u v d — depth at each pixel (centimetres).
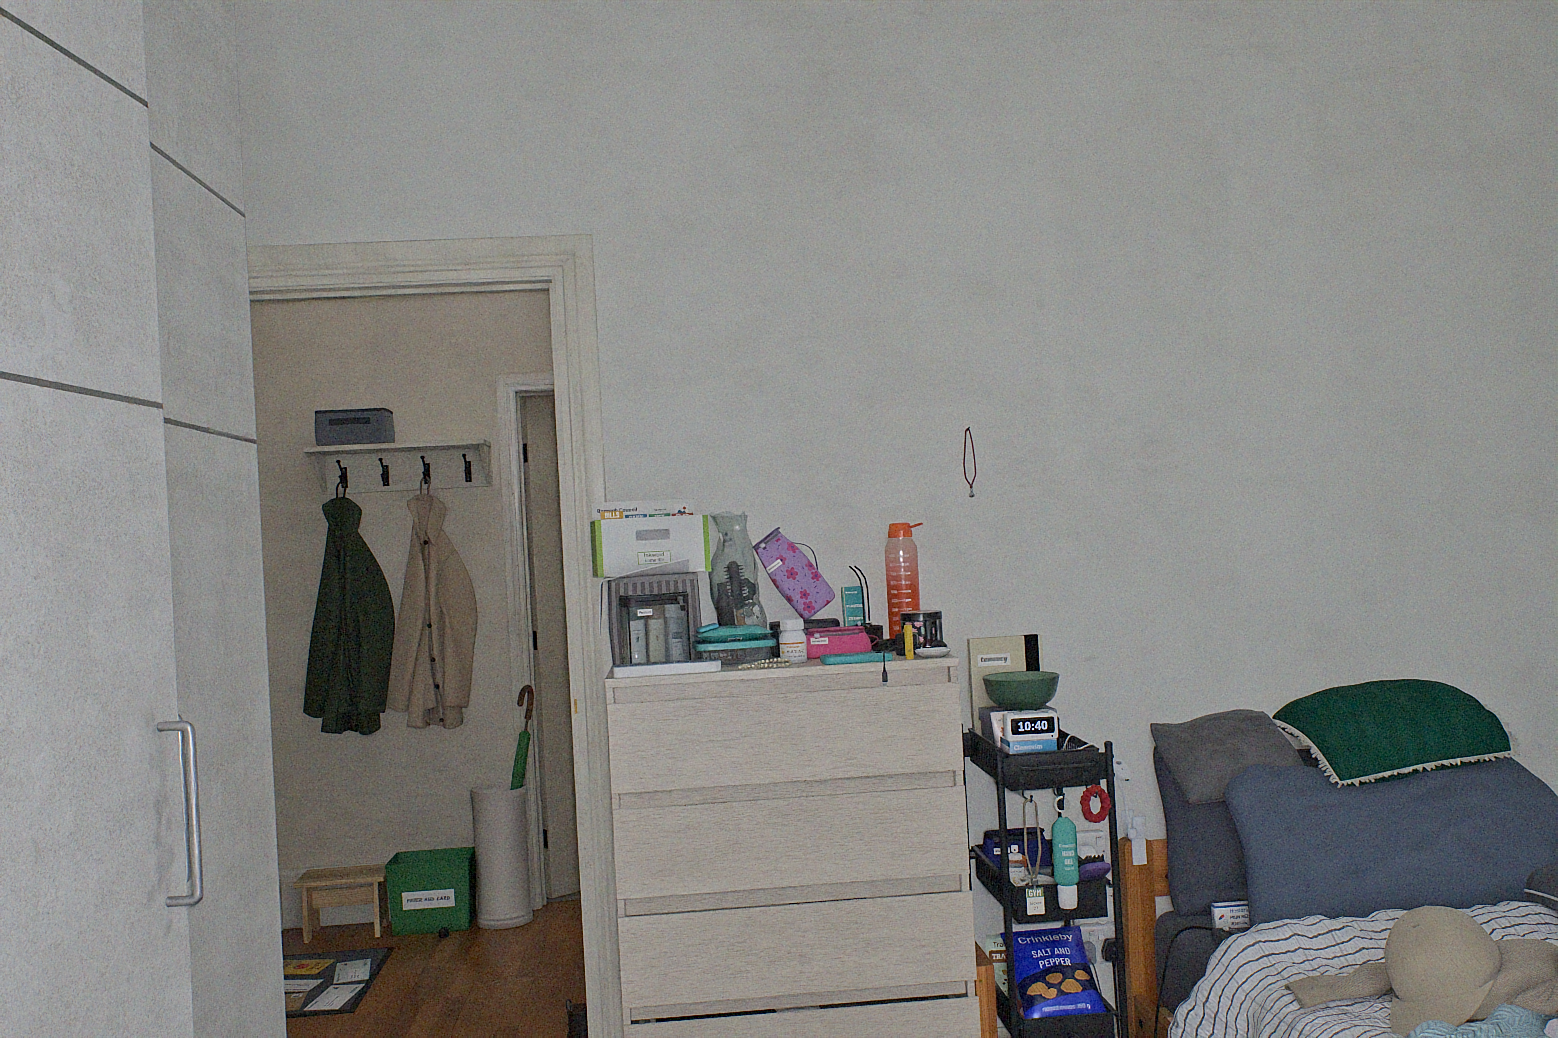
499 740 509.1
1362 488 314.5
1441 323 316.6
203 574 173.4
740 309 303.8
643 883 258.2
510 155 300.3
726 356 303.4
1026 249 309.1
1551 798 281.4
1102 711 309.0
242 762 184.6
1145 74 311.9
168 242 167.3
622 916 259.5
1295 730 297.4
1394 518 315.0
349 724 495.2
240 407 192.0
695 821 259.1
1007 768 264.7
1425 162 316.8
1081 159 310.4
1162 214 311.7
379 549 506.7
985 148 308.7
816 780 264.7
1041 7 310.2
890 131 307.1
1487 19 318.5
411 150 298.7
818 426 304.8
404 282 298.1
